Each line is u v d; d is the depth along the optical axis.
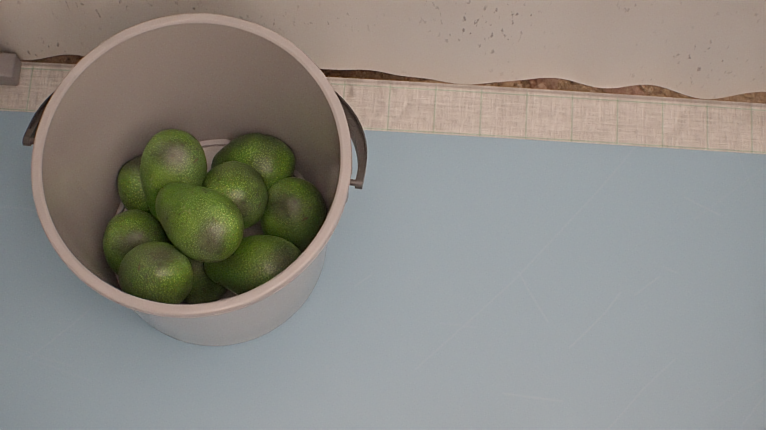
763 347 1.565
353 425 1.543
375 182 1.622
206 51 1.461
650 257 1.596
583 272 1.591
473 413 1.546
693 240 1.601
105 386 1.556
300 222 1.514
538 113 1.647
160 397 1.553
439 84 1.658
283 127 1.552
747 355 1.562
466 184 1.621
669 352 1.564
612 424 1.542
